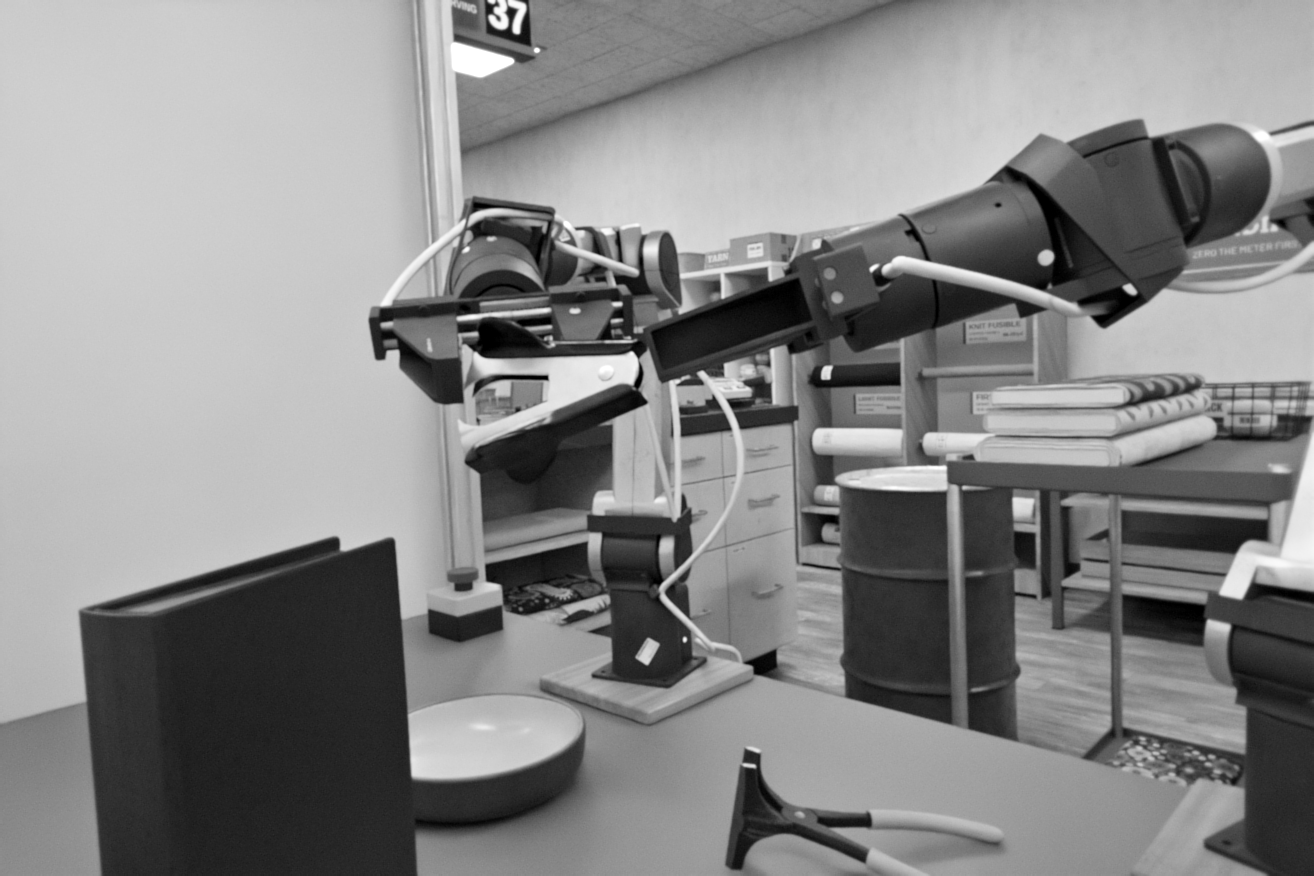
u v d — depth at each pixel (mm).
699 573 2752
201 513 1022
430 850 613
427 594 1131
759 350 453
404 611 1210
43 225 909
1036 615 3660
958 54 4288
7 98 887
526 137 6491
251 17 1052
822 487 4726
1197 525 3768
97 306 944
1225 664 542
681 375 455
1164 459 1532
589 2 4317
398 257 1193
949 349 4422
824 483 4873
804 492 4735
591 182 6071
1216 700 2710
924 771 697
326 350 1124
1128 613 3636
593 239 757
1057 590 3449
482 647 1068
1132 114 3805
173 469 1000
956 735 761
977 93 4241
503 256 550
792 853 589
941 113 4368
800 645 3399
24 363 900
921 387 4361
